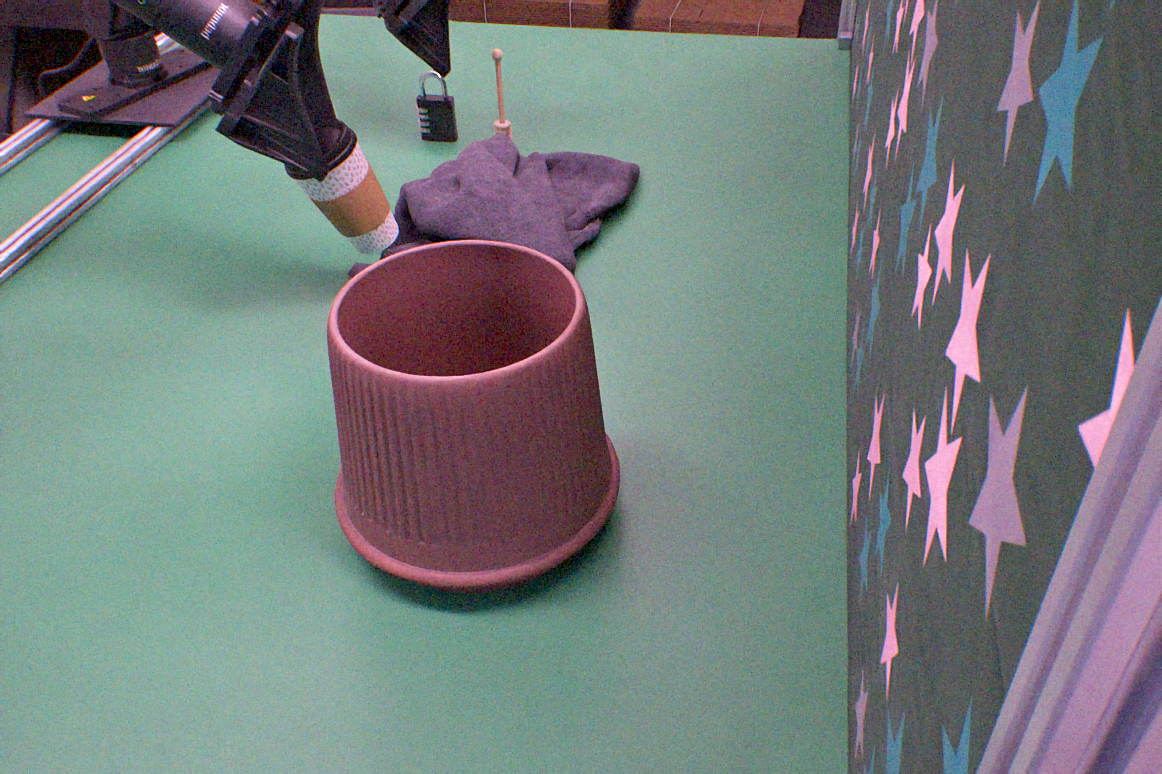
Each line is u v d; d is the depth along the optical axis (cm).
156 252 102.0
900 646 43.5
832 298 93.3
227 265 99.8
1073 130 25.5
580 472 65.1
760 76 134.2
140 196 111.2
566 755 57.8
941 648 34.9
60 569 69.5
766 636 63.9
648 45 143.8
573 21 321.3
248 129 78.6
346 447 63.7
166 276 98.4
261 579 68.4
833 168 113.4
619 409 81.4
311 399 83.3
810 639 63.7
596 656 62.9
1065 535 22.6
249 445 79.0
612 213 106.7
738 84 132.4
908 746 39.3
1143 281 19.5
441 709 60.3
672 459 76.7
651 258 99.5
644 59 139.8
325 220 106.5
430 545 63.4
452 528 62.3
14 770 57.8
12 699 61.5
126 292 96.3
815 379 84.0
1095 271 22.5
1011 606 26.5
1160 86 19.7
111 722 60.2
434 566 64.2
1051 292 25.9
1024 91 31.4
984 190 35.9
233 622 65.7
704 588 66.9
